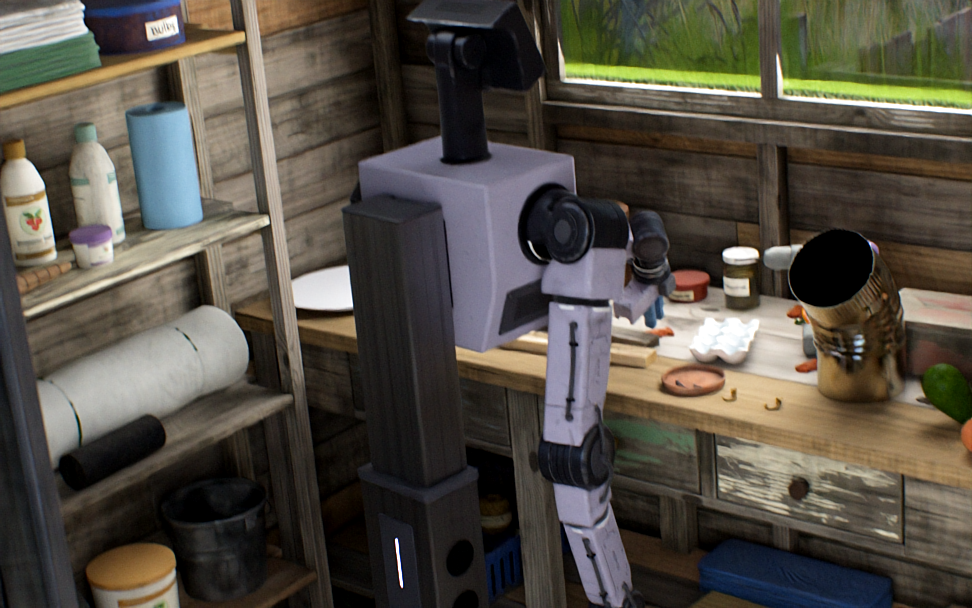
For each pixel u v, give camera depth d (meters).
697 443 3.013
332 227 3.937
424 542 2.620
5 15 2.847
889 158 3.260
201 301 3.641
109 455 3.113
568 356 2.492
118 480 3.128
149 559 3.361
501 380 3.225
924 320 2.981
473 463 4.234
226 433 3.322
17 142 3.088
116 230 3.221
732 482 2.985
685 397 3.008
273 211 3.338
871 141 3.217
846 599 3.401
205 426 3.334
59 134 3.304
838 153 3.326
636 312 3.152
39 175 3.274
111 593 3.286
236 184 3.680
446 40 2.546
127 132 3.436
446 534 2.629
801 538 3.664
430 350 2.555
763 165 3.383
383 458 2.660
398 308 2.522
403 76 3.982
